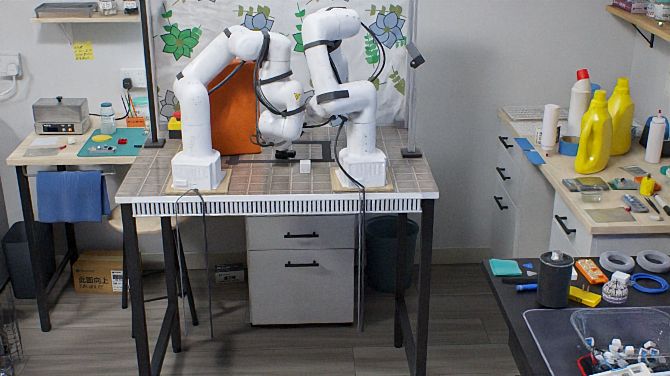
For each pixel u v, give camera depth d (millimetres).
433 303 3421
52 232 3522
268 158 2509
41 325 3195
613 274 2038
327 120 2409
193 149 2244
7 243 3331
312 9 2649
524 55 3407
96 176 2943
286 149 2457
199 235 3652
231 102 2464
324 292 3164
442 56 3392
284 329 3231
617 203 2528
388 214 3656
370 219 3555
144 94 3395
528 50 3400
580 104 2945
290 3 2639
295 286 3148
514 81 3448
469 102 3474
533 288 2018
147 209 2212
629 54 3426
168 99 2743
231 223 3637
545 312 1919
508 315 1912
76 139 3087
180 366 2997
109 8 3130
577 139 2973
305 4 2642
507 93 3467
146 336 2426
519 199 3224
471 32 3359
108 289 3479
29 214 3014
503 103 3483
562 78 3453
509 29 3362
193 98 2187
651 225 2380
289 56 2257
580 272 2110
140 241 3650
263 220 3035
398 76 2747
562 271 1889
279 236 3063
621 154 2943
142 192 2255
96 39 3299
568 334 1831
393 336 3186
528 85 3457
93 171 2947
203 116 2219
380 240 3397
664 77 3134
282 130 2300
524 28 3363
